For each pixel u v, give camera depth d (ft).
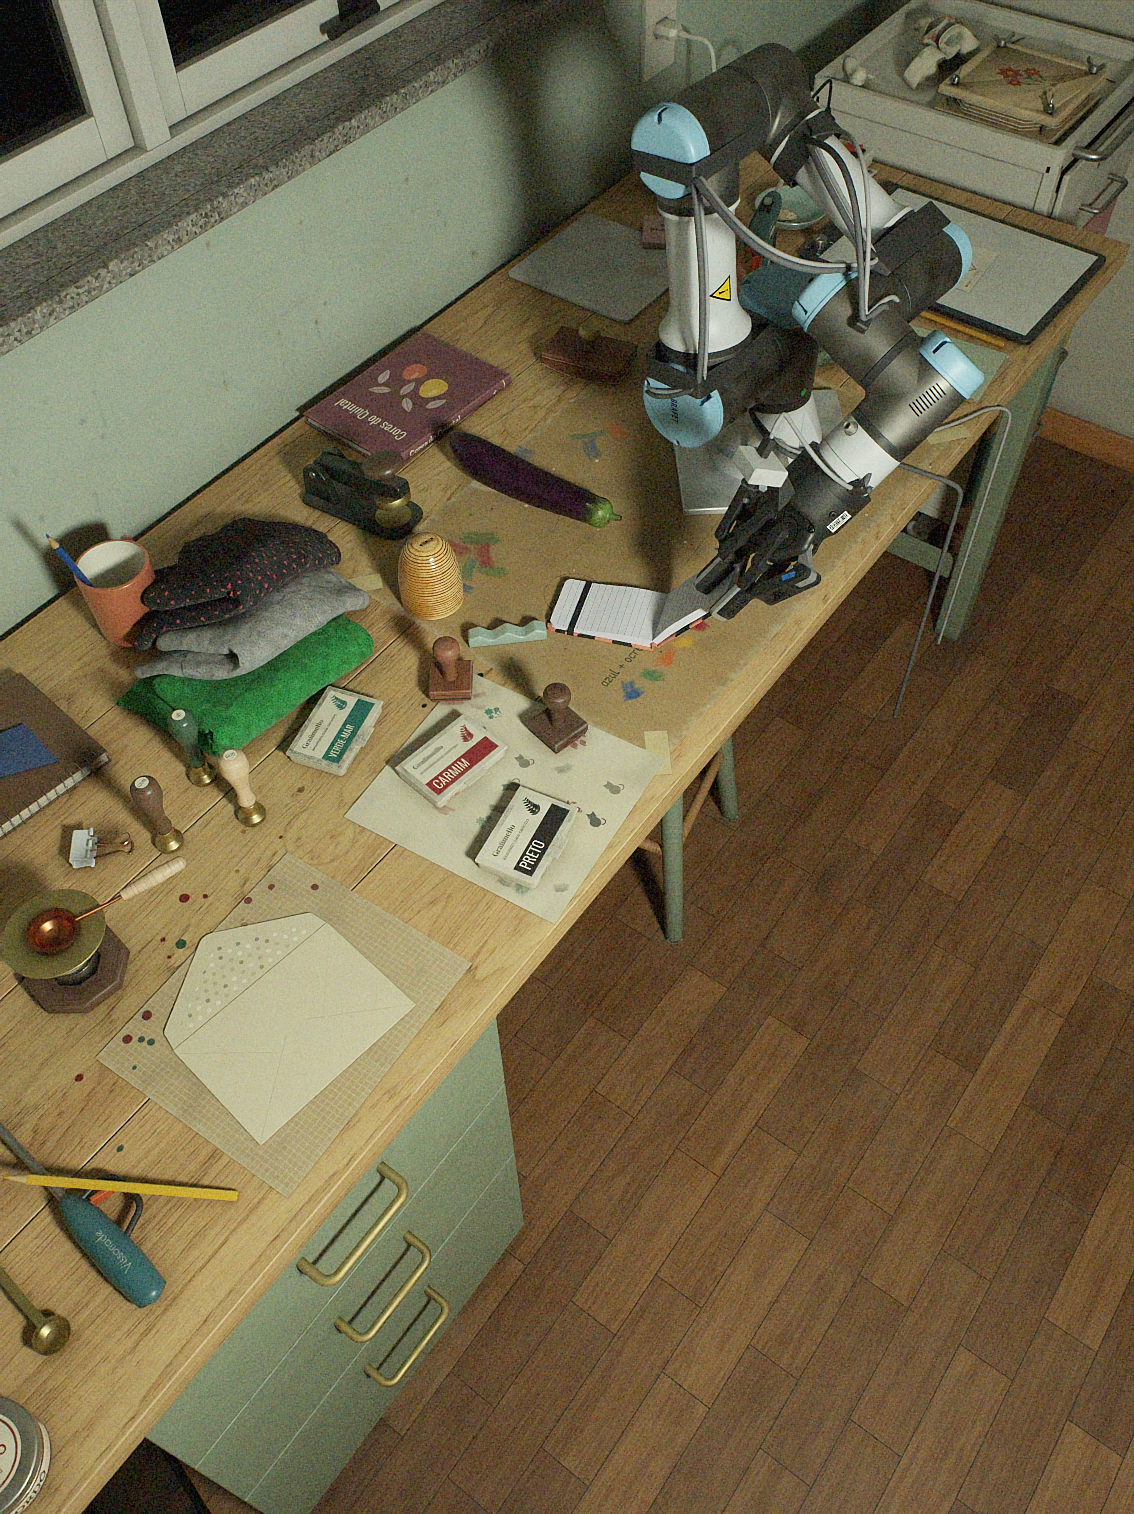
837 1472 4.884
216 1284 2.997
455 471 4.766
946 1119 5.726
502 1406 5.048
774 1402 5.037
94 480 4.352
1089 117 5.974
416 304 5.315
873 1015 6.043
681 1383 5.085
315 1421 4.110
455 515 4.614
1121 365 7.958
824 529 3.693
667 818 5.652
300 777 3.905
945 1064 5.885
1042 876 6.494
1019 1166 5.590
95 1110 3.265
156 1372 2.882
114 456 4.374
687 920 6.378
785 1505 4.821
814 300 3.525
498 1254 5.085
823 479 3.618
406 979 3.472
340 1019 3.398
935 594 7.728
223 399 4.667
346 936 3.558
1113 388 8.091
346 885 3.664
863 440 3.572
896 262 3.575
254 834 3.779
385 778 3.892
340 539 4.552
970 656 7.416
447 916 3.594
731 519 3.915
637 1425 4.997
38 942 3.337
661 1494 4.851
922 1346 5.151
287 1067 3.318
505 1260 5.389
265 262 4.519
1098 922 6.325
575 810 3.749
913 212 3.682
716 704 4.049
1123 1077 5.830
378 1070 3.312
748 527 3.837
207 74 4.304
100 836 3.725
